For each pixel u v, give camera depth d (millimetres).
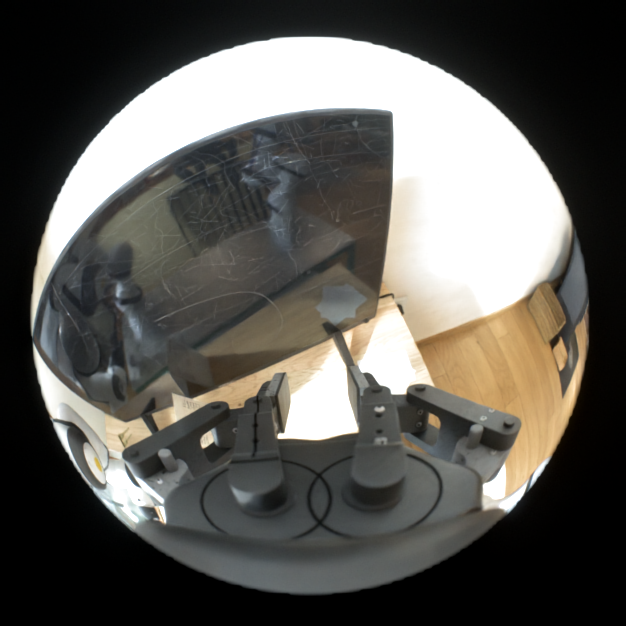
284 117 155
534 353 977
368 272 389
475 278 791
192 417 80
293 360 545
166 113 185
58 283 126
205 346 351
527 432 694
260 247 265
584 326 746
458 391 994
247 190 204
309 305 388
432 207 485
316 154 200
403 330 556
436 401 75
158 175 145
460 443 55
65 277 134
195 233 212
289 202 235
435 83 172
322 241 298
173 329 293
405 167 389
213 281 270
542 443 544
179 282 246
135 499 301
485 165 365
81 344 208
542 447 516
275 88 218
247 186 200
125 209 148
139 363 304
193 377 399
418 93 221
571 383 615
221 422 85
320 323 443
